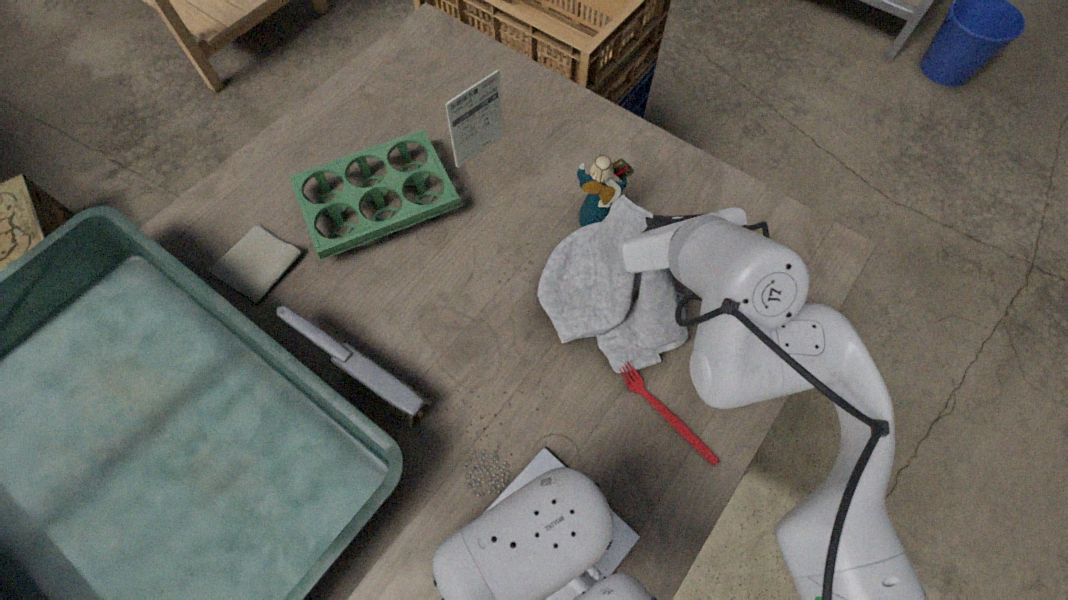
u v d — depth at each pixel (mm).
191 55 2020
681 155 1079
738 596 1416
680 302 528
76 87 2194
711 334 467
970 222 1905
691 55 2260
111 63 2251
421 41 1219
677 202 1031
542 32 1193
